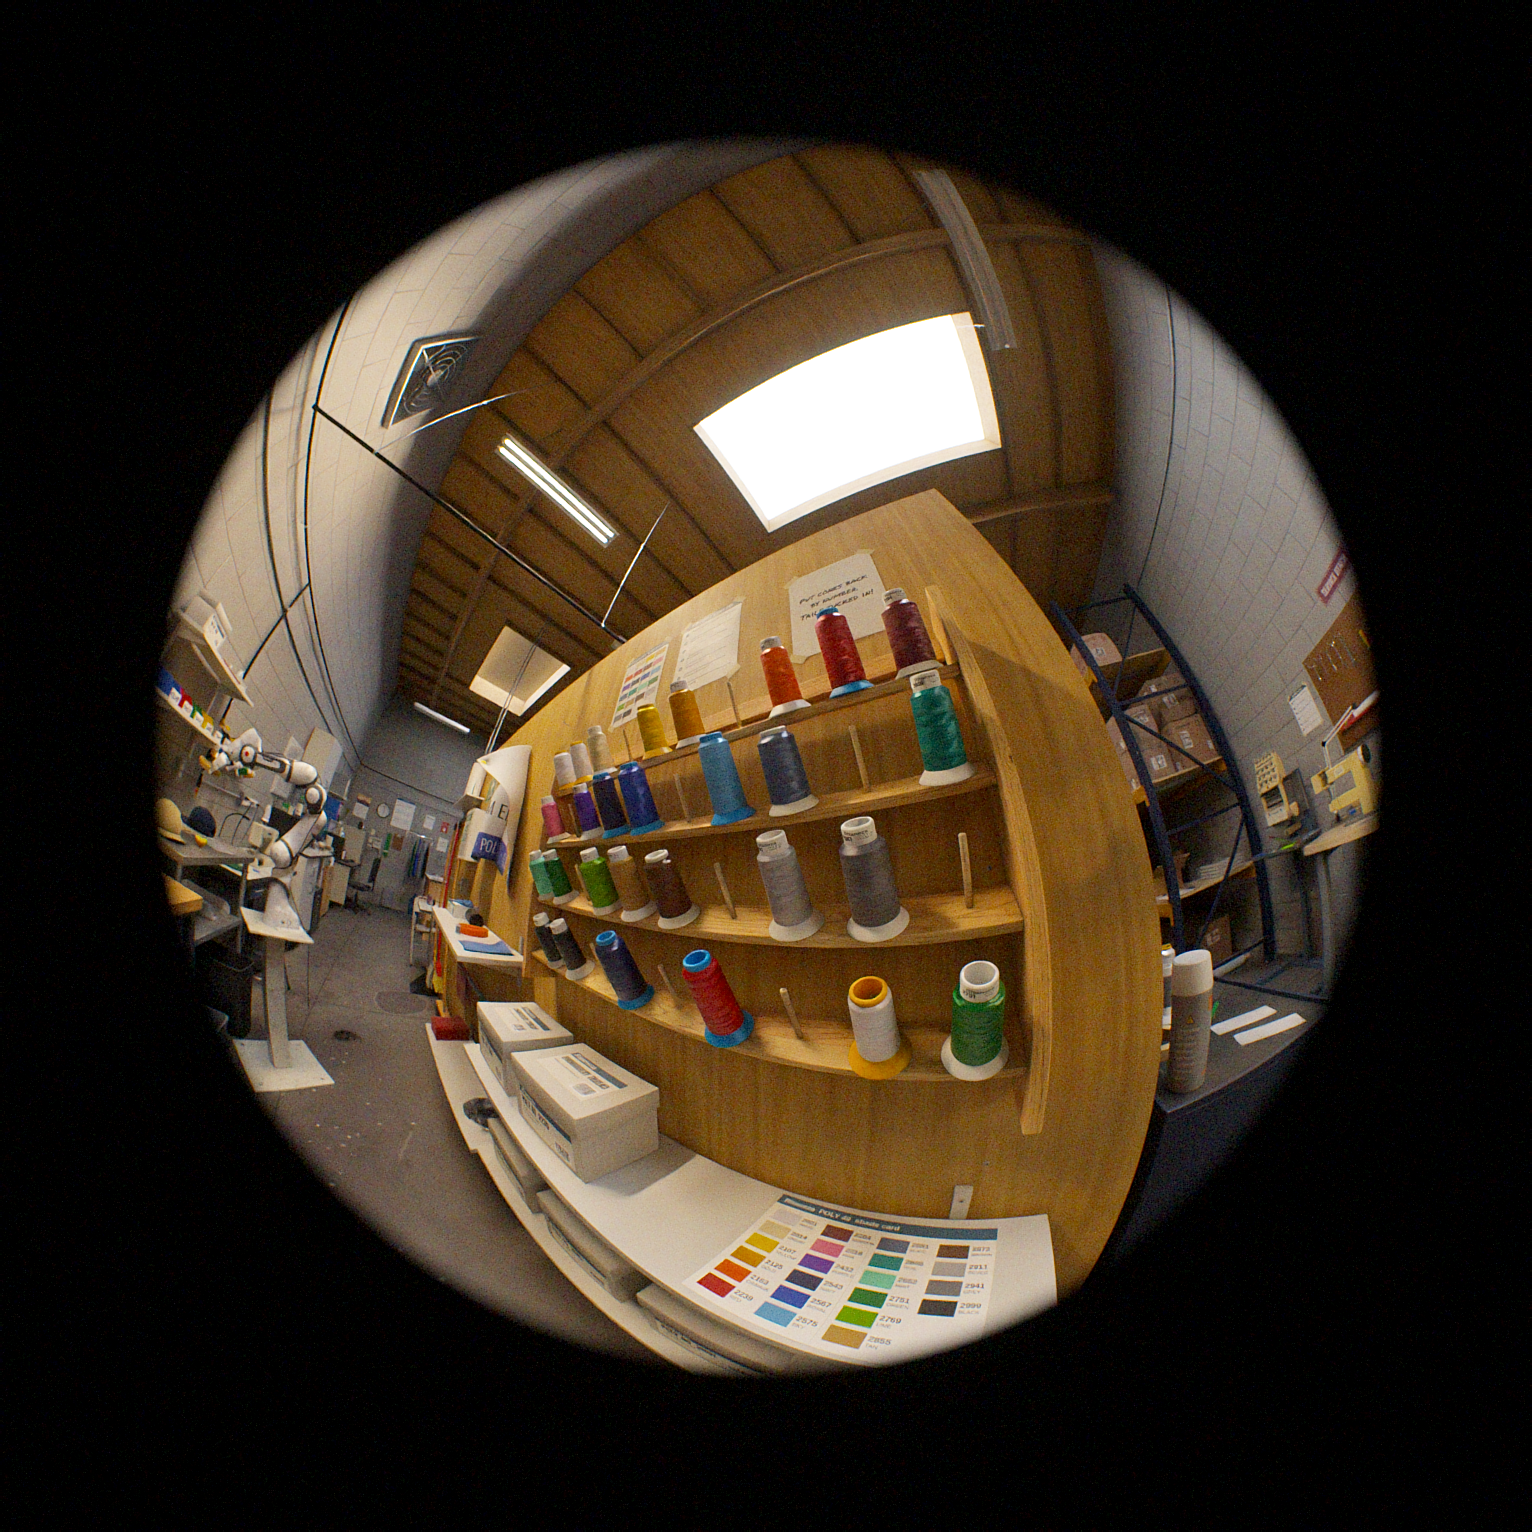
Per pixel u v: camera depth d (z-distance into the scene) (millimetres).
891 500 2364
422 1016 1069
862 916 290
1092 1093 123
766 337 1149
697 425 1846
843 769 477
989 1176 125
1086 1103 120
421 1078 549
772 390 1668
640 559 2968
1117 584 2018
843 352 1319
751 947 436
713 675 743
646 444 1889
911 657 374
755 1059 351
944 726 305
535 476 1443
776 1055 276
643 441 1860
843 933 311
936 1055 214
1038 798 312
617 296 694
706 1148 298
